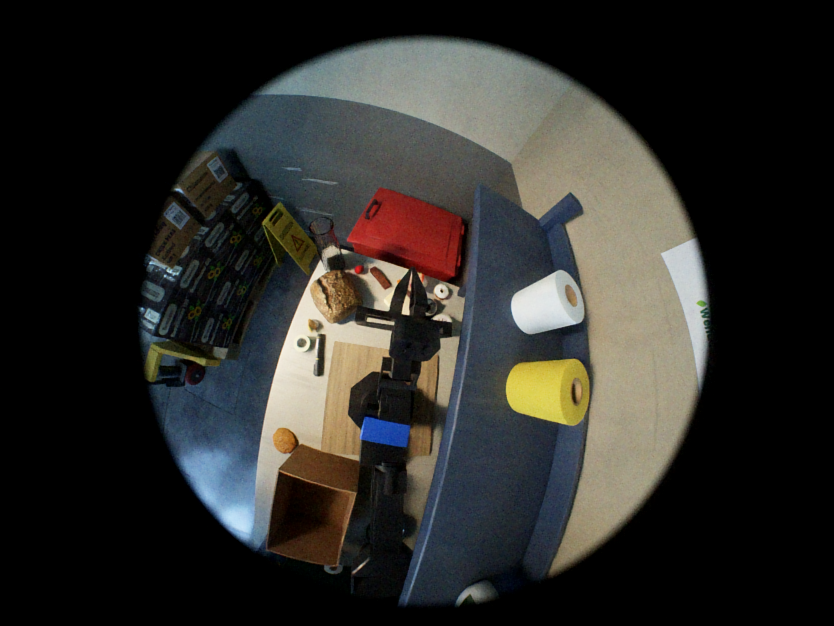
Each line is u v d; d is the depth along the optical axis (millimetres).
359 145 570
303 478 261
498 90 301
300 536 242
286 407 402
